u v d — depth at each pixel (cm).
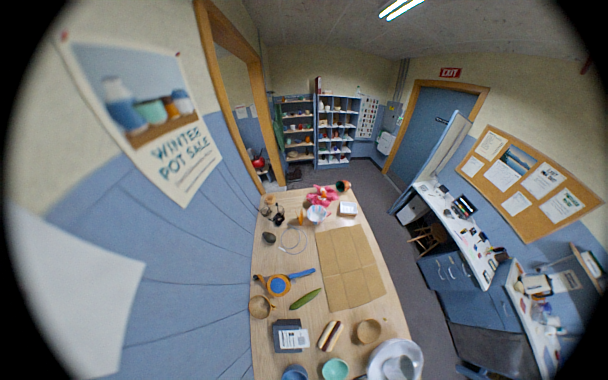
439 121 85.9
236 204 46.7
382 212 160.2
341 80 137.9
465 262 36.8
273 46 84.9
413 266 92.6
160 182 12.7
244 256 42.6
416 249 107.8
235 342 13.2
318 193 77.2
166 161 14.1
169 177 15.1
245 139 193.3
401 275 88.8
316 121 175.0
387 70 118.3
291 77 127.3
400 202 130.1
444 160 82.1
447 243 83.5
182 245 15.8
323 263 46.5
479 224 47.1
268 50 88.2
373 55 100.6
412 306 58.7
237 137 47.9
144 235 7.6
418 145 132.9
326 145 229.8
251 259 47.7
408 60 77.7
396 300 28.8
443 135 56.9
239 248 40.8
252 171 66.1
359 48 89.9
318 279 41.4
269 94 114.0
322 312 30.1
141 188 8.4
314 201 74.1
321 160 241.3
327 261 47.1
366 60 108.8
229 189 42.5
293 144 204.5
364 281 38.2
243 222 50.0
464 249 40.9
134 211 6.6
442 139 59.0
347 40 74.5
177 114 14.9
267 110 109.8
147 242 7.8
